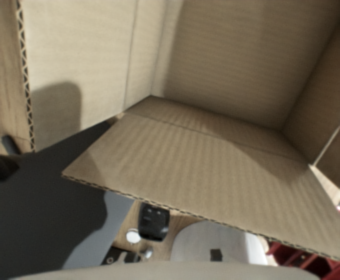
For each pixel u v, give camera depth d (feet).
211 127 0.795
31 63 0.317
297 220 0.456
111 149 0.518
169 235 1.481
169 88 1.007
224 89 0.968
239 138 0.759
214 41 0.889
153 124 0.682
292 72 0.894
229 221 0.411
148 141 0.588
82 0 0.373
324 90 0.754
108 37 0.488
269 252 1.099
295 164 0.674
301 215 0.473
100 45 0.468
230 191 0.487
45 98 0.365
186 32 0.891
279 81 0.917
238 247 1.167
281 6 0.802
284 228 0.427
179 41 0.911
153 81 1.006
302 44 0.845
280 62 0.884
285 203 0.496
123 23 0.531
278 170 0.617
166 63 0.959
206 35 0.884
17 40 1.037
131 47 0.626
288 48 0.858
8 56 1.081
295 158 0.716
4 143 1.275
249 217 0.431
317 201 0.532
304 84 0.908
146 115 0.733
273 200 0.495
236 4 0.822
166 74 0.981
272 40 0.854
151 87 1.015
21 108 1.209
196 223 1.373
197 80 0.970
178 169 0.512
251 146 0.716
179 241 1.351
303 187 0.571
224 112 1.017
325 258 0.836
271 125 1.009
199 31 0.882
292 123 0.919
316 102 0.781
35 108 0.351
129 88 0.707
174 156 0.555
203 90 0.986
